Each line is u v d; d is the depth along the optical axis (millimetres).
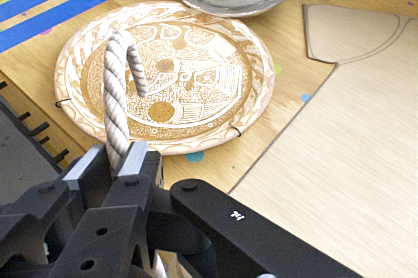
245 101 389
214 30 475
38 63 442
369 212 331
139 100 387
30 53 453
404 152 379
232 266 63
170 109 381
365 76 456
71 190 96
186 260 83
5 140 1386
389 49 494
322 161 365
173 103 387
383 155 374
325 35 507
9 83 470
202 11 469
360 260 301
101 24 445
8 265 60
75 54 408
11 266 60
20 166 1315
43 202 80
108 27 452
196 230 81
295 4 563
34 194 84
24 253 65
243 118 352
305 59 477
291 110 415
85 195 97
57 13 510
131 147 120
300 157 367
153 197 89
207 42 463
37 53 454
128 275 55
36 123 632
